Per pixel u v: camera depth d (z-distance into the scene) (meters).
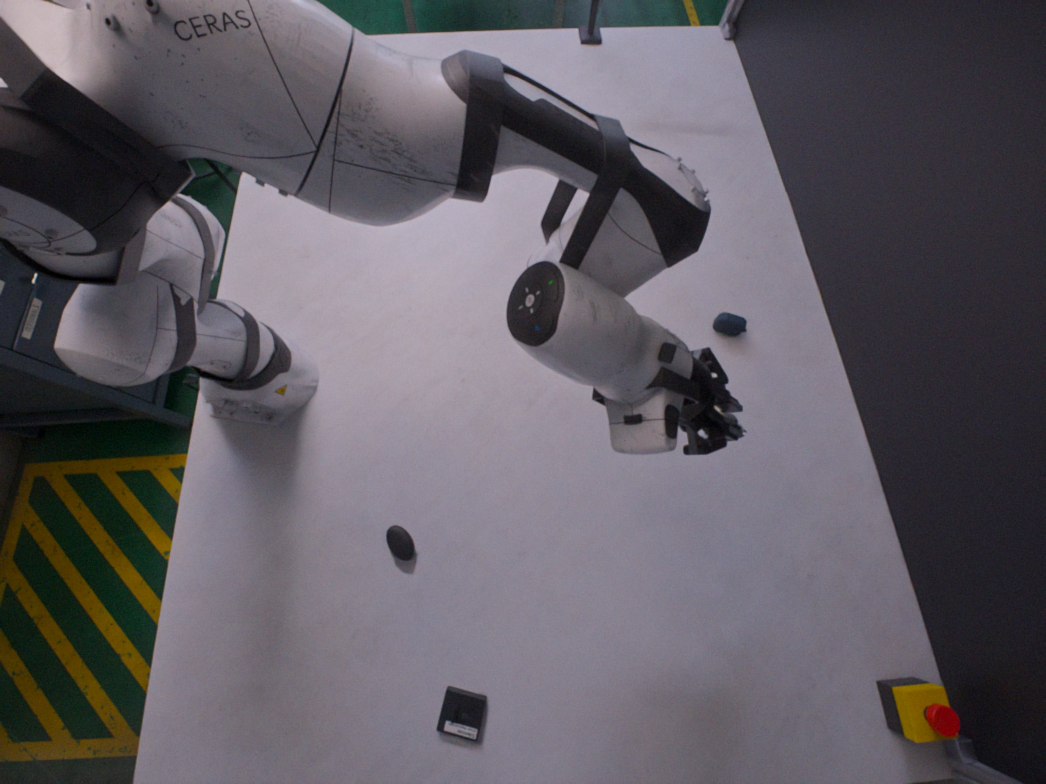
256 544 0.740
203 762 0.638
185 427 1.579
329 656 0.687
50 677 1.340
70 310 0.452
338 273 0.917
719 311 0.895
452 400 0.828
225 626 0.699
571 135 0.283
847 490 0.778
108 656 1.362
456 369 0.848
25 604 1.407
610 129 0.308
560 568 0.733
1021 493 0.560
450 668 0.683
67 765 1.265
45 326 1.092
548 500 0.769
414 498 0.768
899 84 0.698
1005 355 0.572
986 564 0.608
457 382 0.839
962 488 0.638
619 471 0.787
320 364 0.849
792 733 0.657
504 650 0.692
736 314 0.893
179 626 0.698
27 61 0.191
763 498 0.773
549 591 0.721
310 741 0.649
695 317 0.890
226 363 0.630
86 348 0.447
